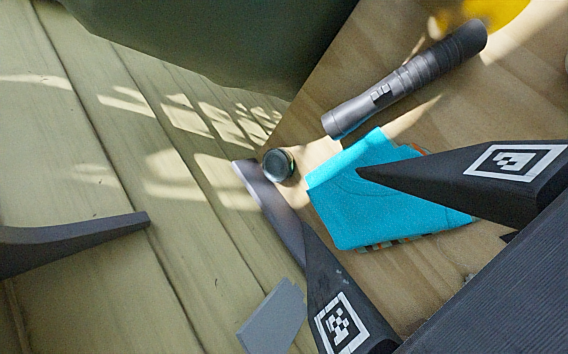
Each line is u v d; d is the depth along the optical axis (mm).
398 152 259
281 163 384
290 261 373
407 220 259
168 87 486
